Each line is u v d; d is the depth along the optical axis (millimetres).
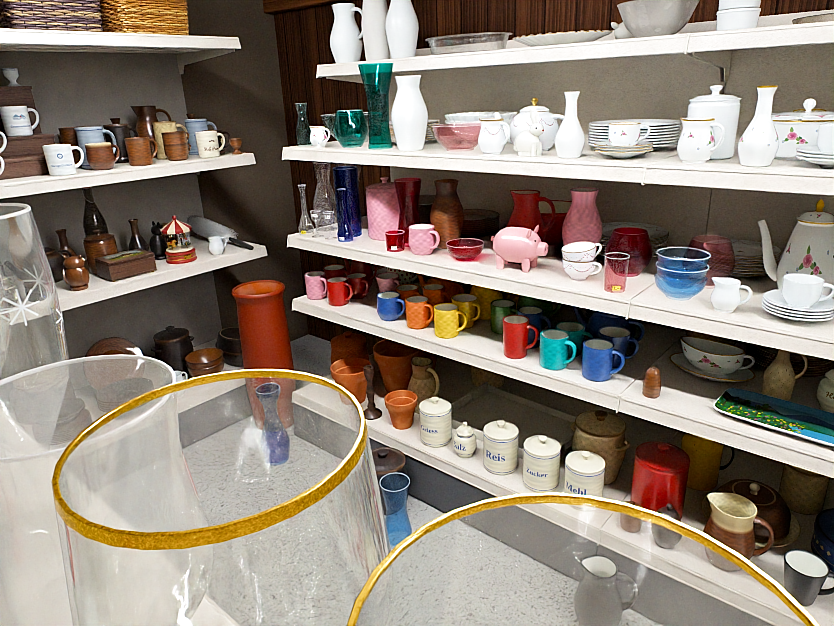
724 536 1446
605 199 2038
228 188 2984
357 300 2324
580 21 2021
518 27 2170
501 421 1877
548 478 1774
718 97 1352
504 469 1874
